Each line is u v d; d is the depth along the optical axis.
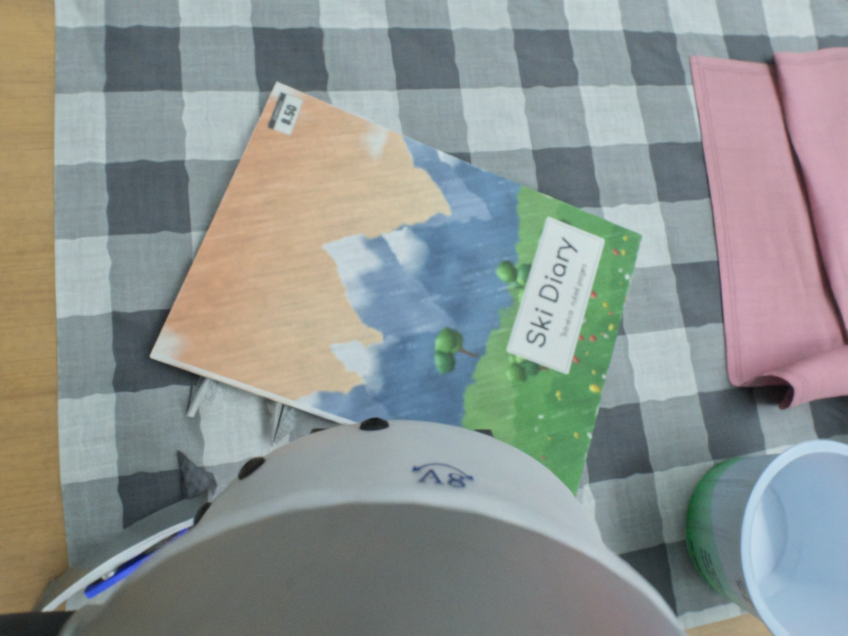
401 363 0.274
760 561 0.302
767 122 0.362
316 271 0.275
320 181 0.284
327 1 0.318
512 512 0.057
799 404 0.329
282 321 0.267
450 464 0.090
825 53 0.380
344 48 0.315
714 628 0.294
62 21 0.287
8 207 0.266
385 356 0.274
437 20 0.330
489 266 0.293
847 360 0.296
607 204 0.329
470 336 0.284
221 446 0.260
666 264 0.329
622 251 0.309
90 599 0.241
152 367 0.264
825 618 0.271
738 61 0.367
